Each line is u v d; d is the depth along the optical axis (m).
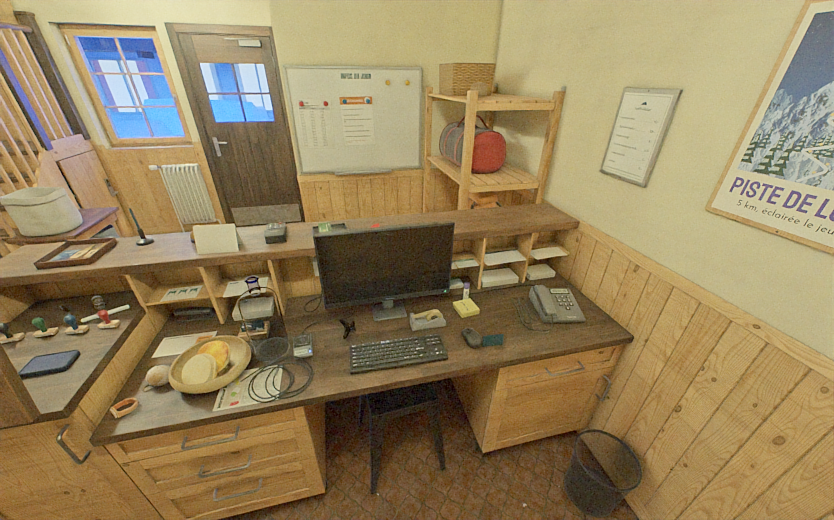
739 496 1.040
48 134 3.265
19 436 0.933
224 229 1.265
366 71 2.036
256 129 3.699
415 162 2.393
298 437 1.210
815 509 0.865
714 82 0.981
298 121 2.084
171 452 1.095
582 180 1.551
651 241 1.240
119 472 1.084
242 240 1.374
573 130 1.571
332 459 1.660
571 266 1.690
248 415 1.060
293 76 1.960
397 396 1.402
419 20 1.980
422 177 2.473
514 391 1.394
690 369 1.147
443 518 1.442
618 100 1.310
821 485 0.848
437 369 1.199
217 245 1.272
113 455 1.041
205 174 3.795
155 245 1.328
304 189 2.309
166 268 1.228
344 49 1.963
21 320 1.207
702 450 1.138
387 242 1.261
